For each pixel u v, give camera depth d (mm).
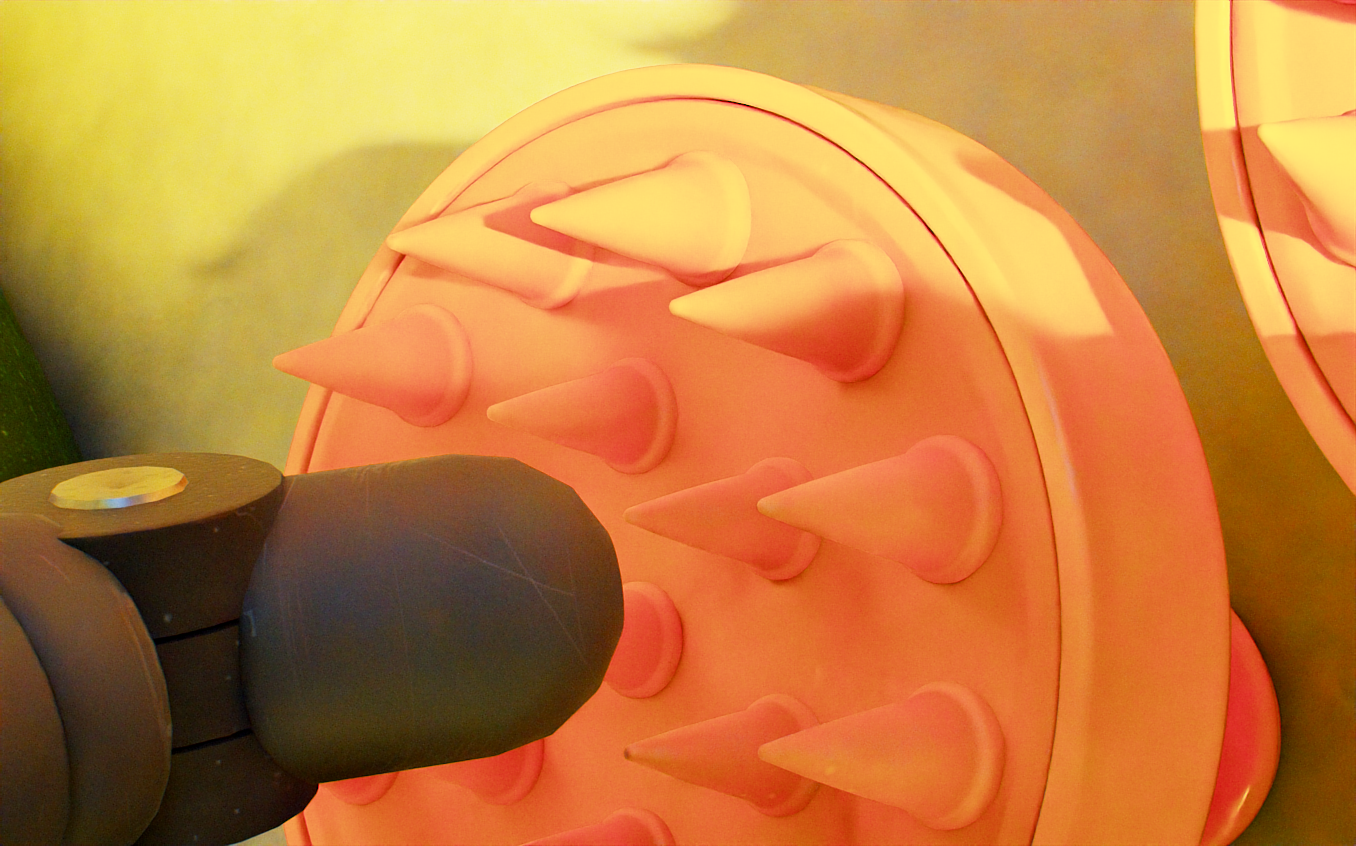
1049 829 169
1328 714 218
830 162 186
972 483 174
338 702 157
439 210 215
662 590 198
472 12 299
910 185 181
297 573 157
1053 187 242
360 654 157
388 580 158
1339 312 157
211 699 155
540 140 207
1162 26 235
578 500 166
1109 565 171
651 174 190
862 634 183
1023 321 174
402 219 217
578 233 186
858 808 182
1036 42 244
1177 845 178
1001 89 247
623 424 195
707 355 195
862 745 168
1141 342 183
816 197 187
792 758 166
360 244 309
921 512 172
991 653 174
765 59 267
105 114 348
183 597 153
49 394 333
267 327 320
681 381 197
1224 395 228
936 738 171
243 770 157
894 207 182
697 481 196
